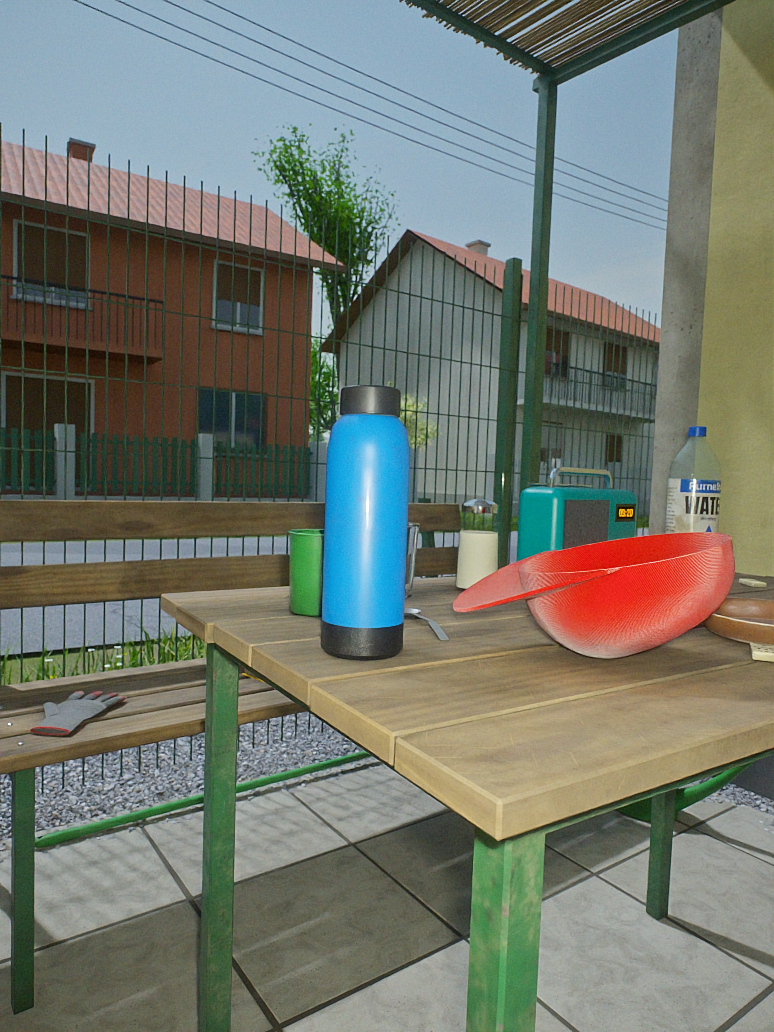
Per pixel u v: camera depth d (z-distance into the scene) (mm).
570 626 599
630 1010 1183
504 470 2708
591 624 587
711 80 2143
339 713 492
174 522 1684
